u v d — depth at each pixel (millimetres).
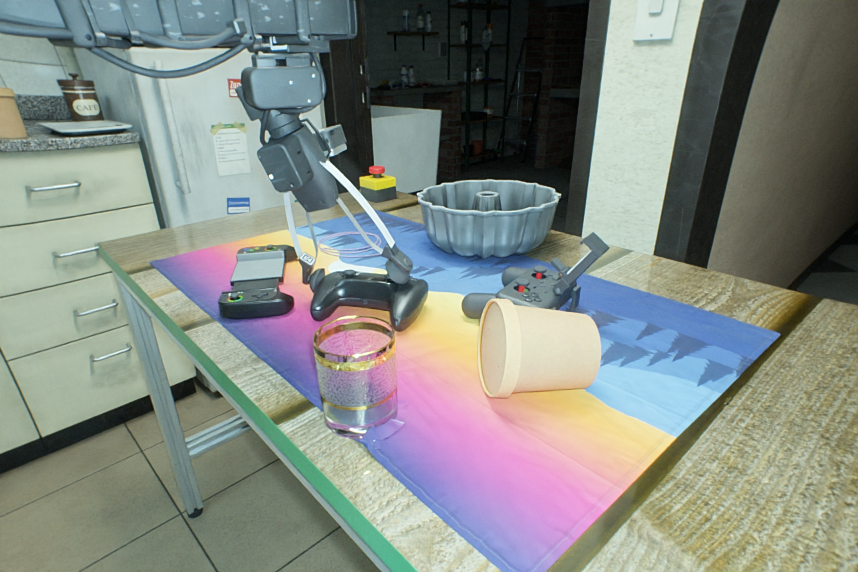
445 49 4993
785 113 1478
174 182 1463
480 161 5927
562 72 5174
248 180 1613
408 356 606
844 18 1503
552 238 1000
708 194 1004
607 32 1001
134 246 998
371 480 429
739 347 614
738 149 1295
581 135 1103
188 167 1477
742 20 851
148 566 1203
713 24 870
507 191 1036
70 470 1494
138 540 1268
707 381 551
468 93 5053
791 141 1623
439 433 480
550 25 4906
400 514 397
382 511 400
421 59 4889
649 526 383
